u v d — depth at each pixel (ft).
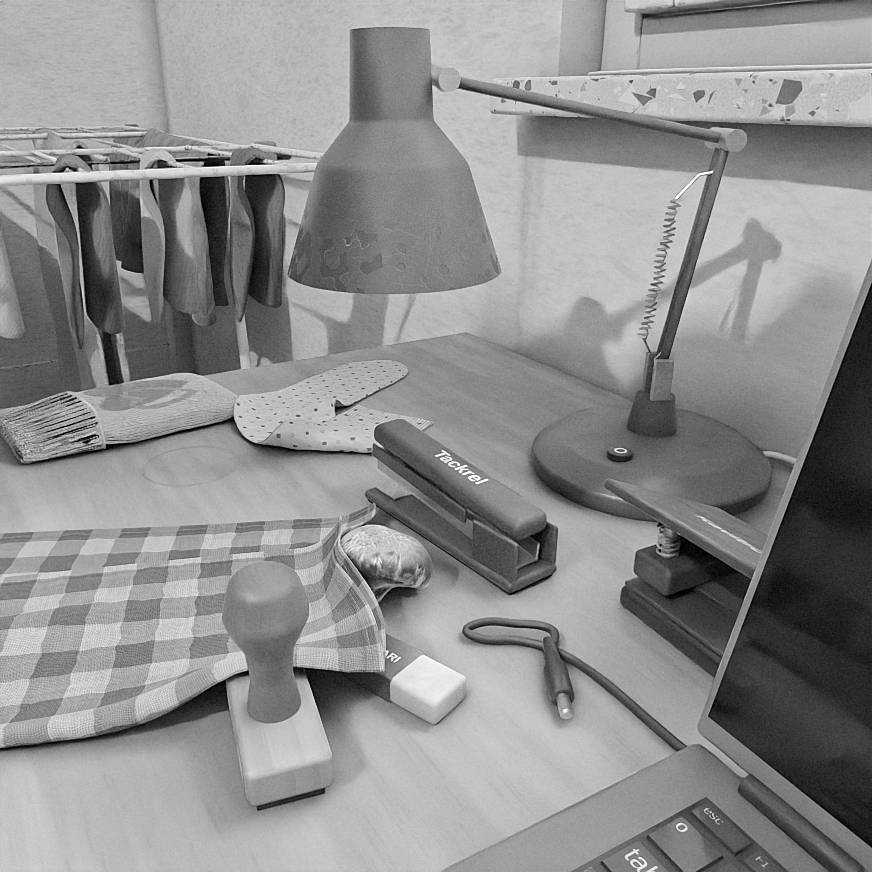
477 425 1.969
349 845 0.865
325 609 1.227
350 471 1.725
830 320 1.679
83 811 0.905
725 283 1.883
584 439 1.676
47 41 5.005
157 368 6.056
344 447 1.788
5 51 4.910
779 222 1.733
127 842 0.867
